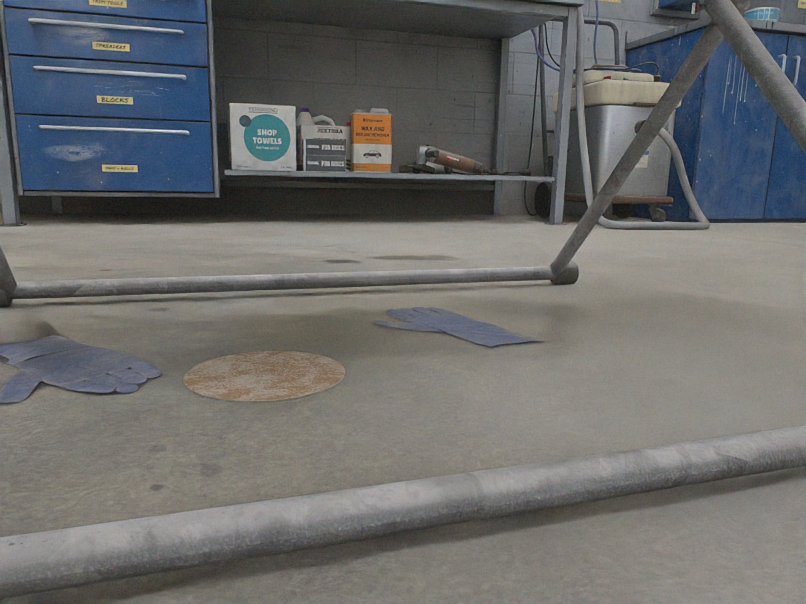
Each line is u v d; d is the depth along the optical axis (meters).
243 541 0.285
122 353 0.637
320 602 0.280
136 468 0.403
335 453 0.430
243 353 0.657
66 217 2.468
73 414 0.489
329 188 2.999
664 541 0.333
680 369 0.639
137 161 2.109
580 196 2.756
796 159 2.975
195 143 2.148
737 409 0.529
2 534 0.327
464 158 2.598
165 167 2.137
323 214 2.976
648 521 0.353
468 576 0.301
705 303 0.989
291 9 2.575
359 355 0.665
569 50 2.469
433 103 3.056
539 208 3.056
